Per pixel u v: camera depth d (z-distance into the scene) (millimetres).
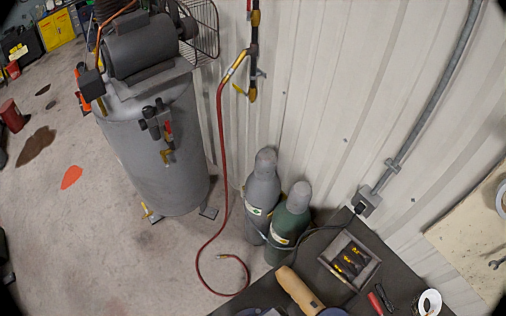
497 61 293
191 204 1530
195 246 1688
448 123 460
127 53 697
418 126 516
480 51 315
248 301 708
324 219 1128
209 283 1525
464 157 461
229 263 1626
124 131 927
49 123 2413
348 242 842
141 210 1832
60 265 1427
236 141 1555
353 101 701
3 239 1375
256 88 1057
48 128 2358
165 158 1039
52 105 2632
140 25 702
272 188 1160
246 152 1472
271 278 761
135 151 1027
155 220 1772
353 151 781
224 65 1173
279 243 1224
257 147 1331
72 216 1718
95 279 1424
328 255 811
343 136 817
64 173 1982
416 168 598
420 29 410
